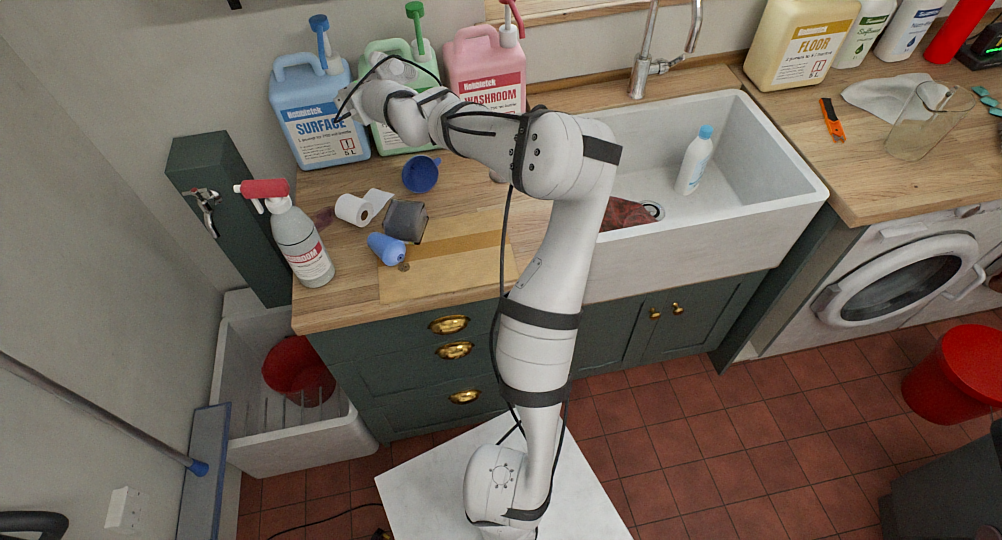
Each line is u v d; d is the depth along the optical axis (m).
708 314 1.630
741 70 1.477
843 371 1.894
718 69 1.468
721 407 1.836
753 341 1.833
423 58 1.165
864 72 1.444
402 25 1.240
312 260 1.022
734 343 1.751
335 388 1.917
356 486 1.735
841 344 1.959
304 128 1.200
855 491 1.652
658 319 1.570
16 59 1.117
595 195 0.552
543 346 0.565
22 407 0.966
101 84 1.209
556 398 0.590
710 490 1.675
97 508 1.102
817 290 1.551
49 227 1.119
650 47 1.425
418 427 1.679
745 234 1.219
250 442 1.514
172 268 1.588
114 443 1.191
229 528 1.629
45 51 1.129
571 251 0.569
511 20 1.267
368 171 1.298
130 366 1.300
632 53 1.429
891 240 1.307
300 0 1.150
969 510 1.235
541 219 1.175
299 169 1.315
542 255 0.588
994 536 1.141
